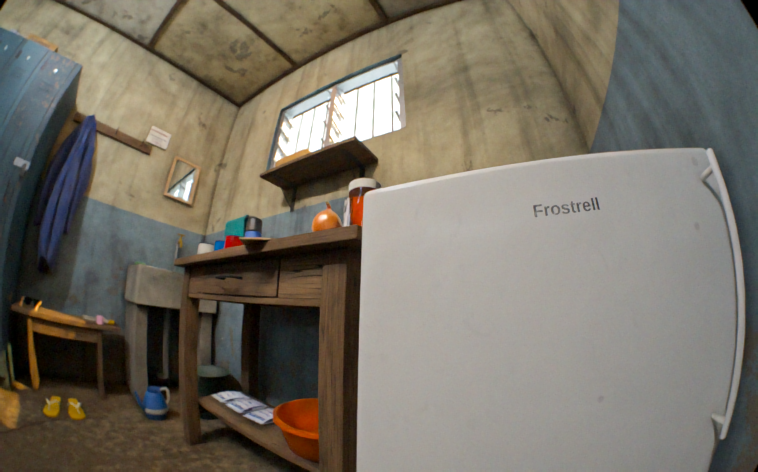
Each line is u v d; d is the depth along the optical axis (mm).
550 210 261
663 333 160
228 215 1793
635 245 200
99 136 1089
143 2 854
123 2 748
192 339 930
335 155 1152
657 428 128
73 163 855
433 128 1103
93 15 664
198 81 1814
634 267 197
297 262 651
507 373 246
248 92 2100
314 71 1728
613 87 412
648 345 168
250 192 1700
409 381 297
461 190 321
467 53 1103
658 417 132
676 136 228
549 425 205
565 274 239
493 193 300
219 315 1590
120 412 769
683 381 126
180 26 1214
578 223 242
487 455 227
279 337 1267
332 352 534
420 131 1133
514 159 895
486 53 1048
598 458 159
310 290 610
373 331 337
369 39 1520
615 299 203
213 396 936
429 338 299
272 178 1349
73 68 572
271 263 695
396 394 301
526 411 223
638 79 288
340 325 539
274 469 774
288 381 1178
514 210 283
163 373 1297
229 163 2010
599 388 188
